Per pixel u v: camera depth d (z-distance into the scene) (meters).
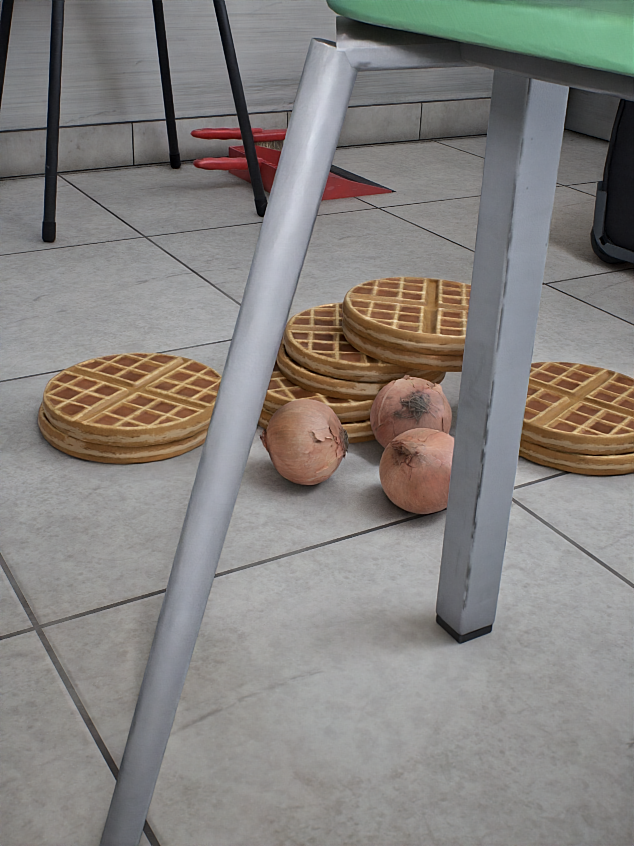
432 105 2.258
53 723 0.652
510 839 0.584
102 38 1.853
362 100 2.175
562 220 1.744
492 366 0.640
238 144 2.063
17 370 1.125
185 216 1.680
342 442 0.904
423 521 0.882
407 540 0.855
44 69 1.824
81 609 0.757
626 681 0.708
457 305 1.040
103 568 0.804
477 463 0.673
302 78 0.349
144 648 0.721
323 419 0.894
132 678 0.693
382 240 1.601
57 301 1.316
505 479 0.687
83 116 1.893
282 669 0.707
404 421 0.941
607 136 2.355
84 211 1.686
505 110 0.584
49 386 1.001
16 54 1.790
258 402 0.395
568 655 0.730
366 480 0.940
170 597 0.434
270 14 1.995
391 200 1.816
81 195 1.773
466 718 0.670
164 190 1.821
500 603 0.782
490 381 0.645
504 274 0.614
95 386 1.005
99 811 0.591
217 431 0.400
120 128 1.928
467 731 0.660
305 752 0.638
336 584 0.797
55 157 1.499
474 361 0.655
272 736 0.650
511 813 0.601
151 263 1.462
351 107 2.164
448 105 2.279
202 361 1.164
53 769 0.618
